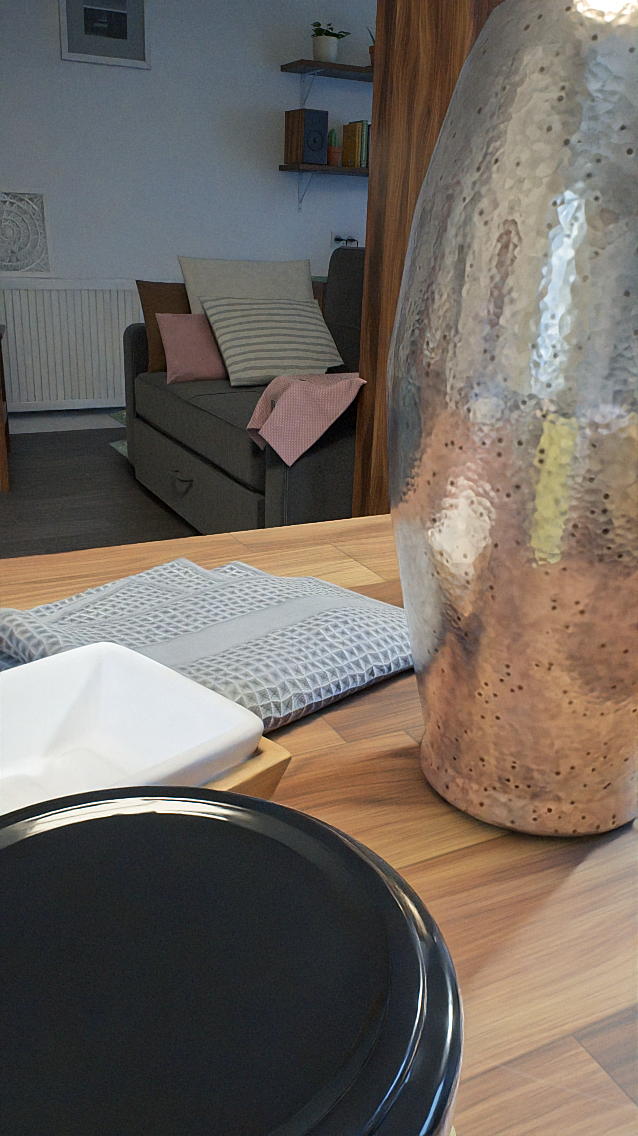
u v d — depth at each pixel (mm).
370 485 2219
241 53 4252
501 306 247
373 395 2153
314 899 99
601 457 246
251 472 2460
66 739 318
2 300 4039
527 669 282
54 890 99
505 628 278
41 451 4023
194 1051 81
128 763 310
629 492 250
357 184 4714
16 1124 73
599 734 292
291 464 2280
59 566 546
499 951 266
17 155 3972
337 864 104
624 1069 229
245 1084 78
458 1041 85
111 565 551
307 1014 85
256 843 108
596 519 254
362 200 4754
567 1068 229
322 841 108
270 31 4279
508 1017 243
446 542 279
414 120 1870
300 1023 84
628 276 233
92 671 329
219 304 3094
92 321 4230
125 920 95
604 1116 217
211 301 3095
